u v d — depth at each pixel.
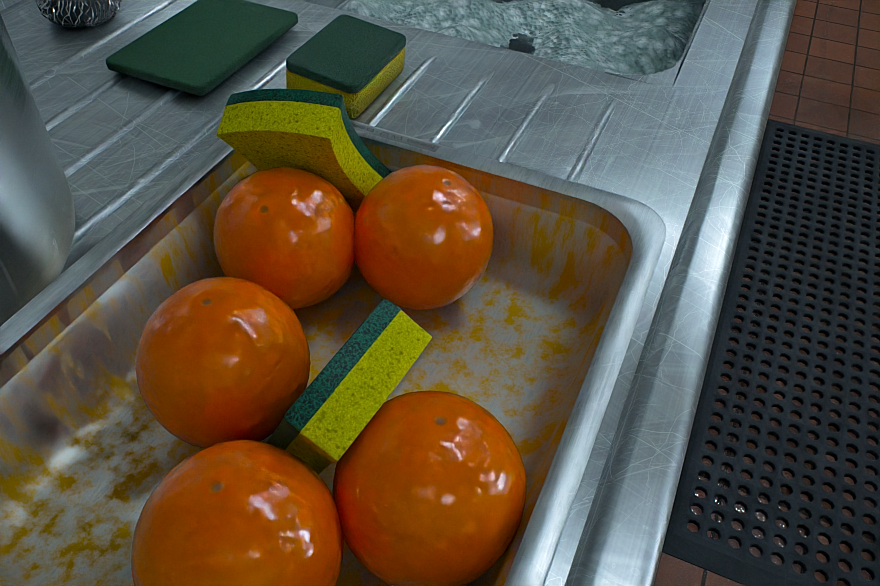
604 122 0.596
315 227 0.389
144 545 0.266
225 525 0.258
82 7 0.667
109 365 0.390
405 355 0.310
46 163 0.431
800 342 1.608
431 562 0.279
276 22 0.680
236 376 0.321
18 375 0.343
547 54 0.962
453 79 0.643
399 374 0.305
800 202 1.951
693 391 0.393
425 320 0.439
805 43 2.600
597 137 0.581
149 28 0.693
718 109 0.621
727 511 1.322
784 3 0.727
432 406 0.296
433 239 0.387
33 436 0.356
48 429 0.363
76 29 0.688
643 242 0.396
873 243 1.844
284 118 0.389
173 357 0.320
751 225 1.880
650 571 0.325
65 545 0.337
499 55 0.675
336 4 1.051
